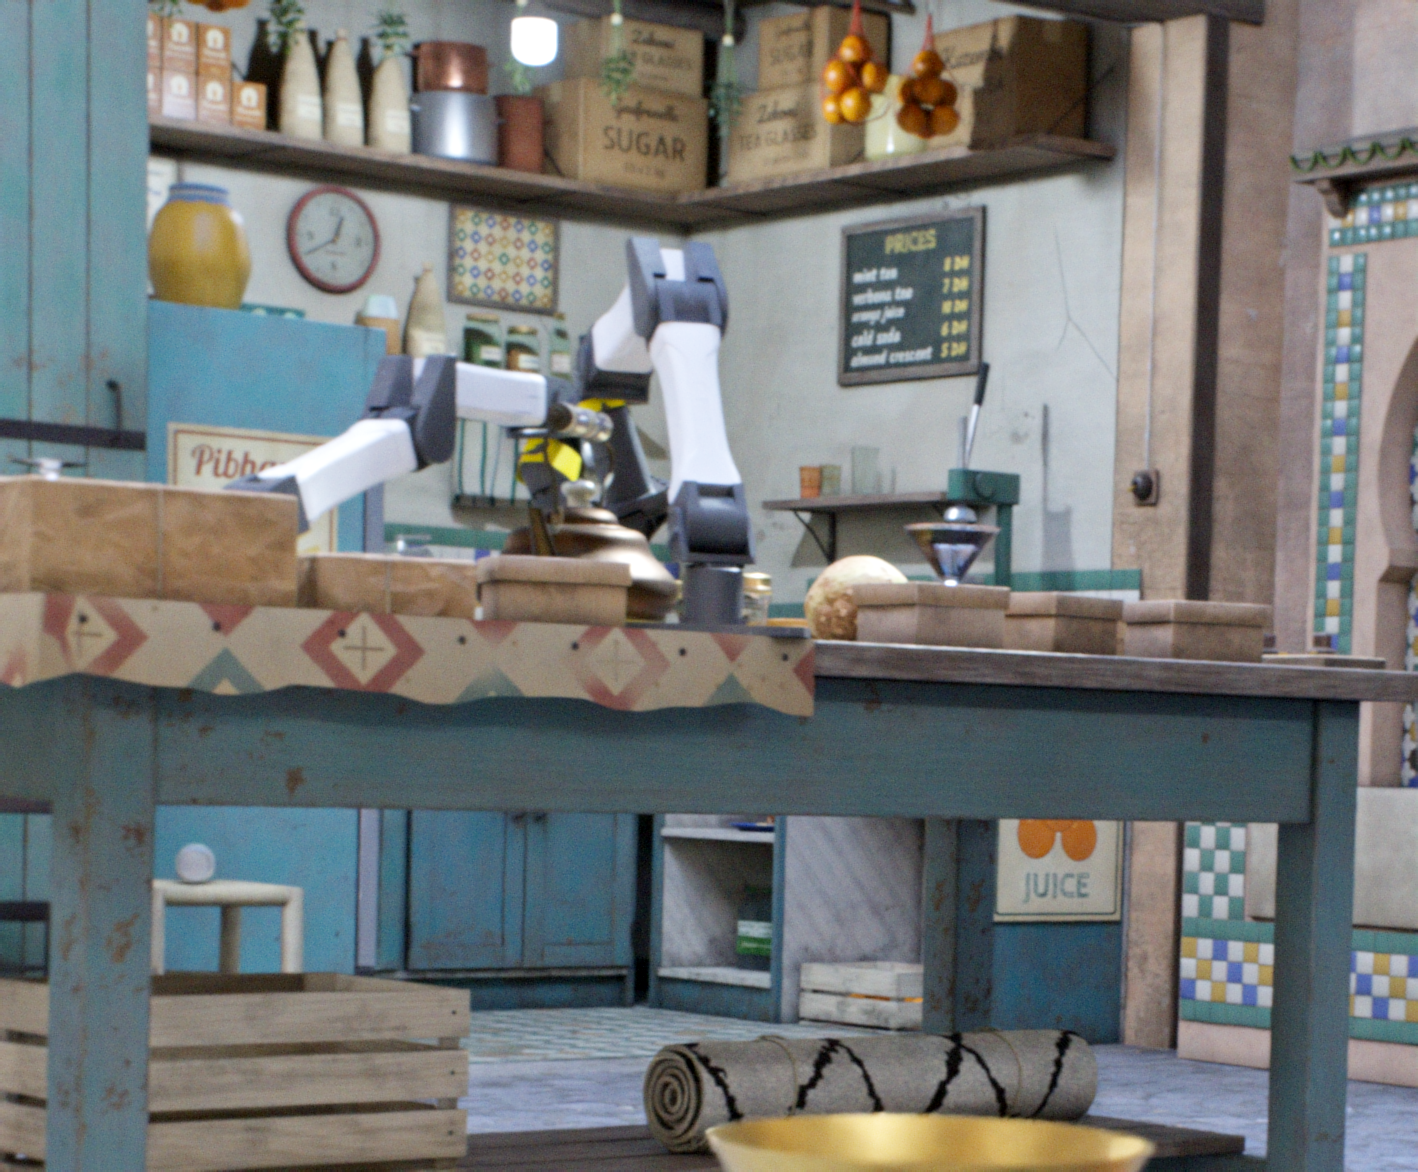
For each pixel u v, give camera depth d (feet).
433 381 13.228
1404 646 27.020
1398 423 26.833
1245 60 27.600
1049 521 28.661
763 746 12.602
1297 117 27.932
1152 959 27.781
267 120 29.094
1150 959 27.795
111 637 10.821
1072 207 28.432
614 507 13.684
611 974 30.172
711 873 30.499
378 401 13.311
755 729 12.576
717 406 12.625
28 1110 12.394
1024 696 13.344
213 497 11.269
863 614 13.188
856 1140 4.041
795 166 29.951
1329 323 27.136
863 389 30.471
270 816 23.183
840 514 30.726
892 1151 4.048
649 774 12.305
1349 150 26.550
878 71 27.174
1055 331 28.594
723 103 31.956
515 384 13.737
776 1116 13.720
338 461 12.881
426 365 13.279
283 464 23.103
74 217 21.169
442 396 13.256
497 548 31.301
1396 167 26.300
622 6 30.875
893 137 29.018
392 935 28.760
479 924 29.285
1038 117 27.929
